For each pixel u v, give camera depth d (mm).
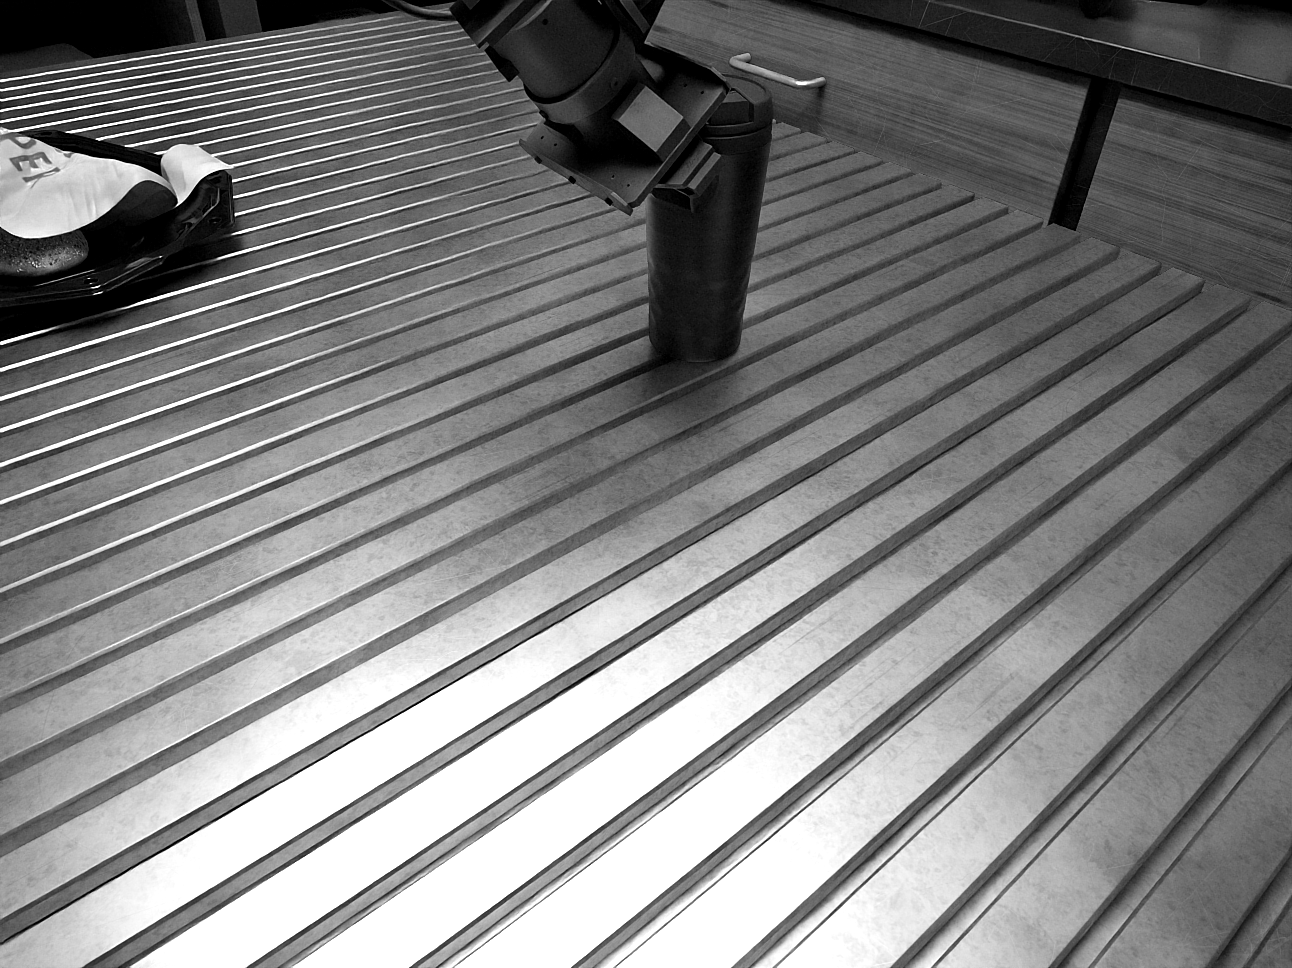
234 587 503
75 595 496
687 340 672
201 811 404
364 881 380
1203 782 424
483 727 441
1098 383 677
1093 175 940
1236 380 684
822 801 413
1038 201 973
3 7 2172
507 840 395
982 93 973
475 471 583
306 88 1148
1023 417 642
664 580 514
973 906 390
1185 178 860
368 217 865
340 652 470
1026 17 917
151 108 1074
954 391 682
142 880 378
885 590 512
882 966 359
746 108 577
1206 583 522
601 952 365
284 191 904
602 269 795
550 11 475
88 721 437
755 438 616
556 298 754
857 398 677
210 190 837
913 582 518
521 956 359
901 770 426
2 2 2166
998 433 627
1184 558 539
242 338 697
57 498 555
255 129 1030
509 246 824
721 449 606
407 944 361
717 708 450
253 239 823
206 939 361
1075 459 607
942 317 745
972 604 506
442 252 812
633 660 471
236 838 393
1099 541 549
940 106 1014
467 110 1094
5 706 447
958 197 931
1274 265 834
